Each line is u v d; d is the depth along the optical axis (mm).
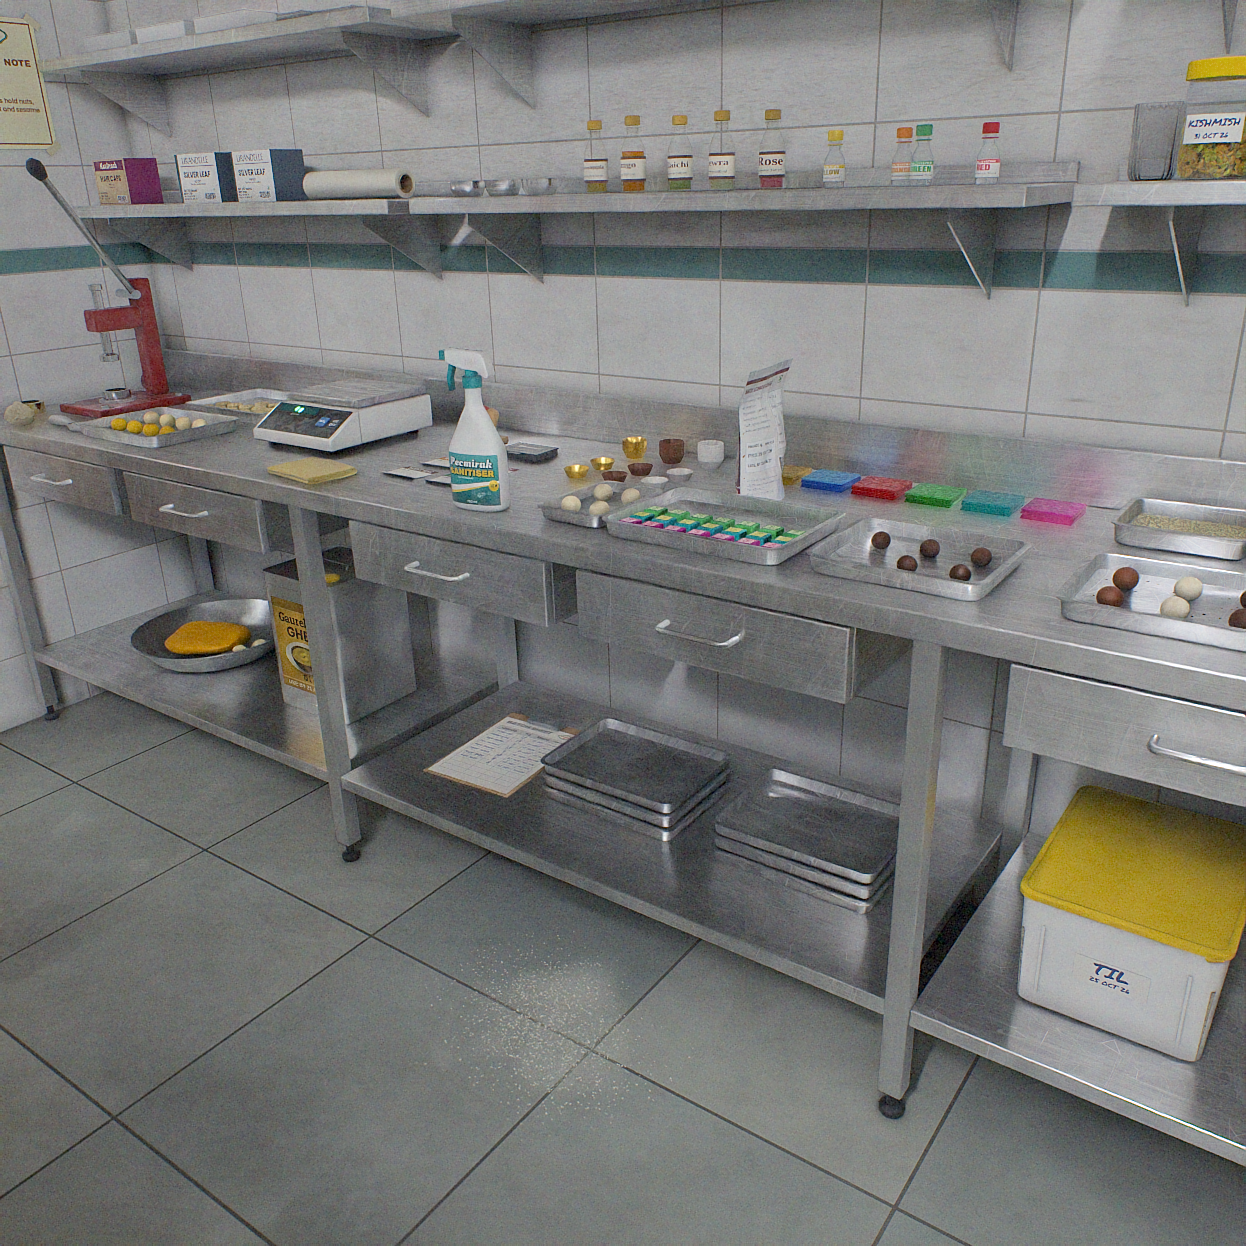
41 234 2873
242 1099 1788
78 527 3112
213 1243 1544
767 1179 1618
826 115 1873
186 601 3353
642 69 2045
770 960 1762
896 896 1571
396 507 1915
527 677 2765
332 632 2229
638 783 2140
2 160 2761
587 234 2234
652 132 2075
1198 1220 1536
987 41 1691
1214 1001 1471
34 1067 1867
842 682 1491
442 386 2582
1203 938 1457
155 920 2237
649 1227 1549
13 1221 1586
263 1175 1649
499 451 1833
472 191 2174
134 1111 1771
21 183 2808
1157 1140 1664
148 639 2973
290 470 2133
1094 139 1649
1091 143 1653
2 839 2536
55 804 2676
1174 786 1271
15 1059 1885
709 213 2059
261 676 2817
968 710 2076
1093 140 1650
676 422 2228
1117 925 1497
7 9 2703
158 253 3097
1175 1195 1574
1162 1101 1457
